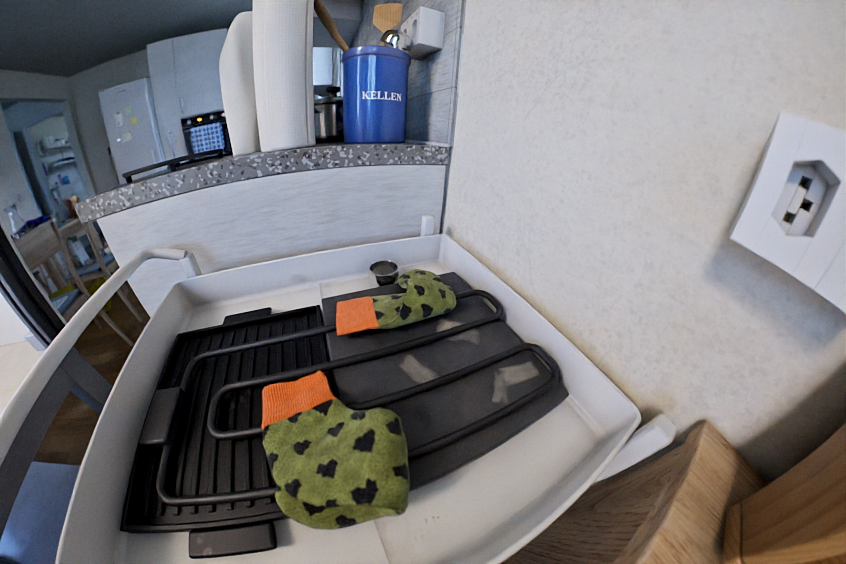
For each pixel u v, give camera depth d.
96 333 0.814
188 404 0.153
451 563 0.093
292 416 0.150
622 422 0.147
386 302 0.266
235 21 0.198
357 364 0.215
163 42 0.970
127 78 1.128
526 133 0.226
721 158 0.076
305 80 0.262
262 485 0.119
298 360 0.221
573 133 0.176
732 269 0.084
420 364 0.220
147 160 1.427
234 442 0.140
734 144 0.066
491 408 0.183
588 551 0.083
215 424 0.140
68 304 0.470
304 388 0.182
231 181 0.250
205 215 0.253
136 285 0.235
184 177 0.214
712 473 0.062
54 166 1.218
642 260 0.147
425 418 0.175
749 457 0.059
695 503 0.054
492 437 0.161
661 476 0.097
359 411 0.156
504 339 0.252
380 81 0.299
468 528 0.115
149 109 1.204
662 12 0.067
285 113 0.264
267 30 0.190
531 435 0.174
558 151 0.198
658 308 0.138
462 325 0.250
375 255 0.361
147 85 1.085
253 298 0.301
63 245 0.438
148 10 0.631
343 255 0.337
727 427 0.080
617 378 0.177
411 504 0.129
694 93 0.077
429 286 0.265
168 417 0.124
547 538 0.143
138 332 0.930
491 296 0.292
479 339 0.251
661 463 0.112
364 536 0.108
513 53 0.200
